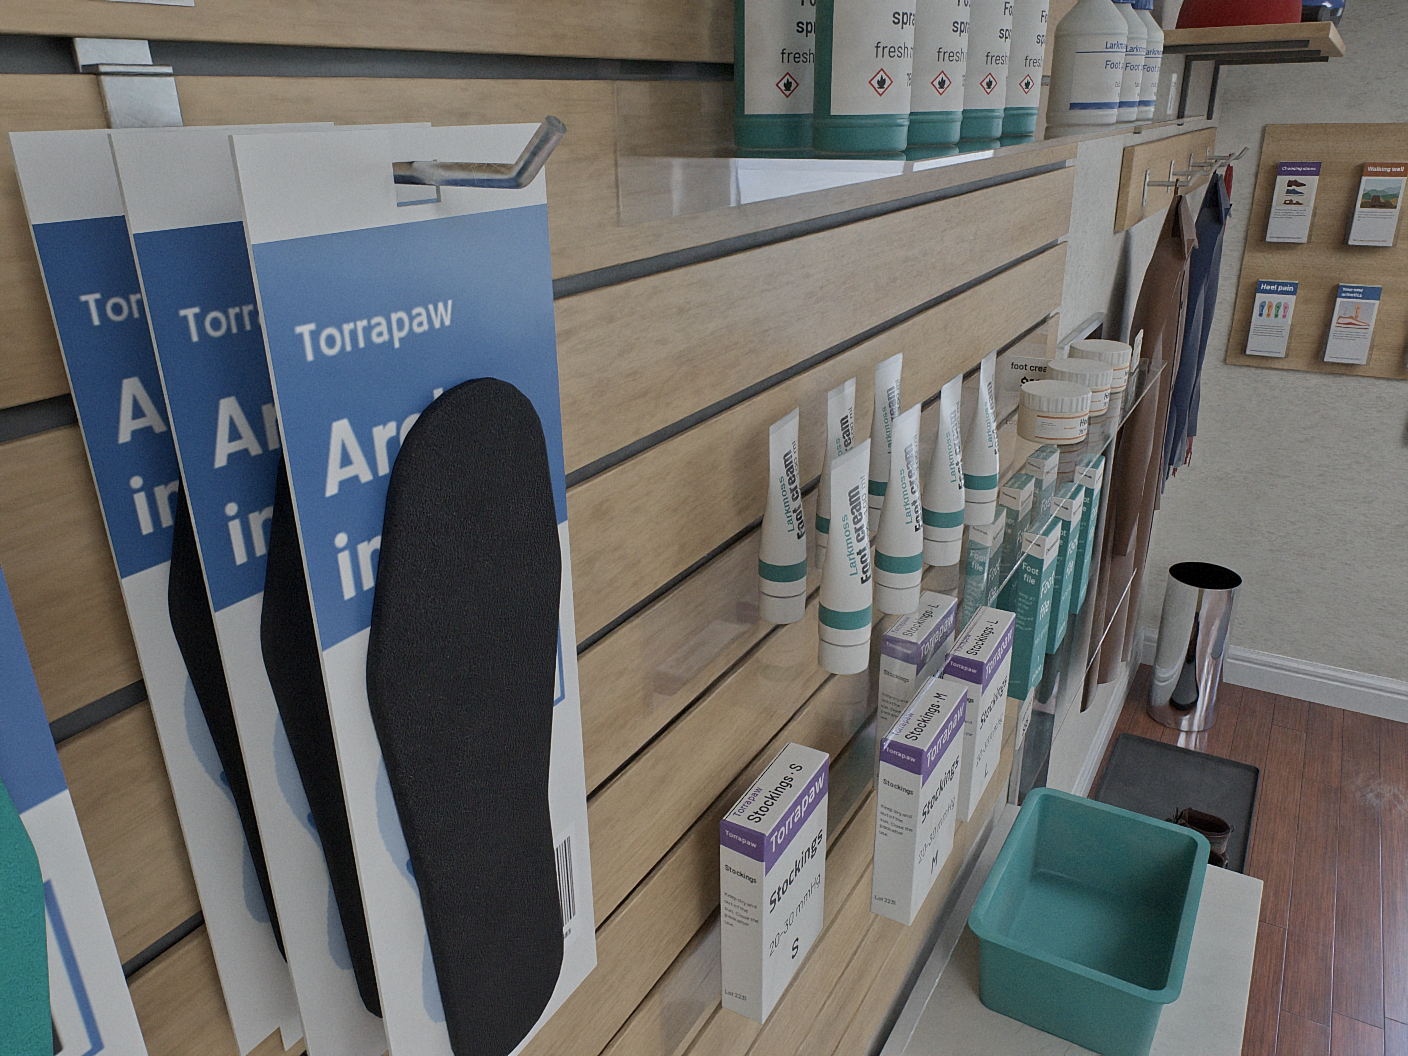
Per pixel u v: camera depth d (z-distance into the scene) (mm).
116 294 297
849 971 1142
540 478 328
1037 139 1211
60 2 293
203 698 342
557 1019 624
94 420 298
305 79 365
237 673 303
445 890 326
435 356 287
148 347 308
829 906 1040
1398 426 2917
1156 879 1545
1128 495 1955
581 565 562
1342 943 2344
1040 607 1110
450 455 291
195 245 267
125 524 312
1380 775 2915
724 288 643
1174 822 2536
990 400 813
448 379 293
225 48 352
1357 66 2693
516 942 366
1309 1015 2164
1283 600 3231
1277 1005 2189
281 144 233
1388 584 3064
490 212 294
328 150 244
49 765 214
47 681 323
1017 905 1549
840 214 806
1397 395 2893
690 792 725
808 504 816
